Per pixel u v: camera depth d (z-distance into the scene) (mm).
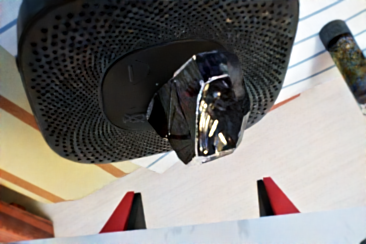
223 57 239
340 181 391
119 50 227
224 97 241
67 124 260
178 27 225
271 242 85
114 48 226
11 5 249
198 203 440
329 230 86
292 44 258
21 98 303
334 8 307
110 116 261
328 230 87
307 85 360
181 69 245
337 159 399
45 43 215
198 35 232
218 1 221
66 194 395
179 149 249
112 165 380
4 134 324
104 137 276
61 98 245
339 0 303
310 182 402
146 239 91
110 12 212
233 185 431
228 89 240
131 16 216
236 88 243
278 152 425
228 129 243
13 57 277
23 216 465
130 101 255
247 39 242
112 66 233
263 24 239
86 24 212
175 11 219
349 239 83
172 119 251
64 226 497
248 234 88
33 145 339
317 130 417
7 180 362
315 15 308
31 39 213
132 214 150
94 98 248
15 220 452
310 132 419
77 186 391
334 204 386
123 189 482
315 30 319
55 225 502
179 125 249
